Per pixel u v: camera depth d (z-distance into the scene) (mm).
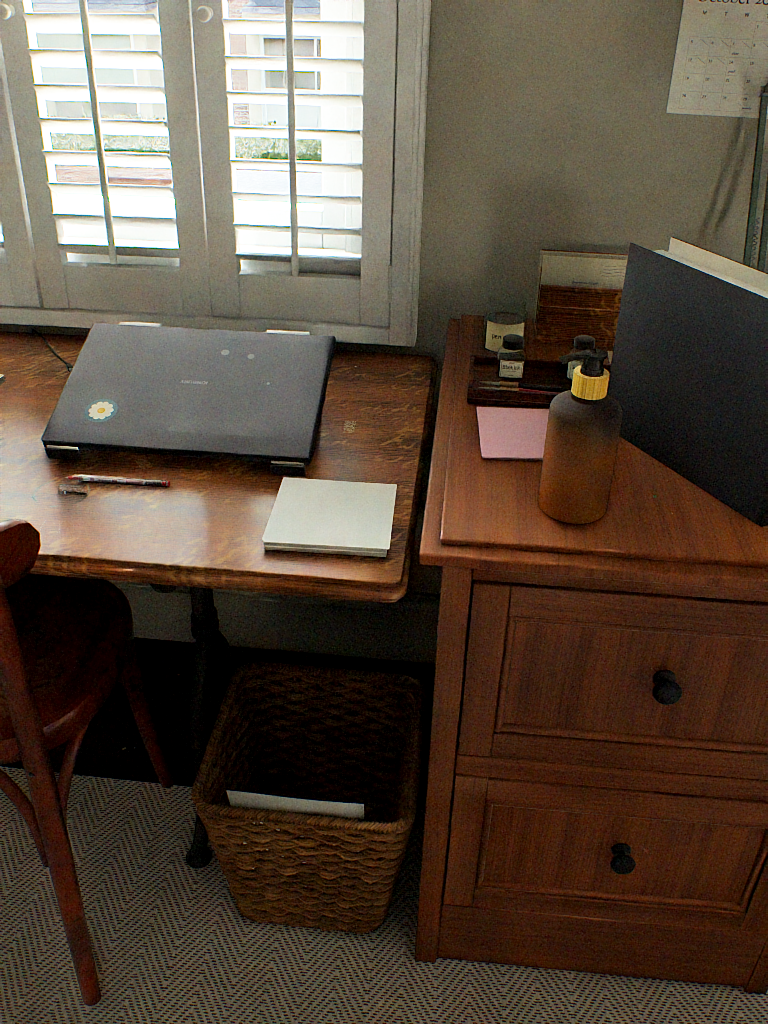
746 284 1033
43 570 1118
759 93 1368
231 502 1221
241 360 1376
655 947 1370
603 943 1377
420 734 1430
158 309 1652
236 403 1320
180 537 1150
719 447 1075
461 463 1157
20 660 1082
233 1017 1364
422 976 1426
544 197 1523
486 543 1015
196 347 1396
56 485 1247
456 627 1085
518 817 1259
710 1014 1379
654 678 1103
